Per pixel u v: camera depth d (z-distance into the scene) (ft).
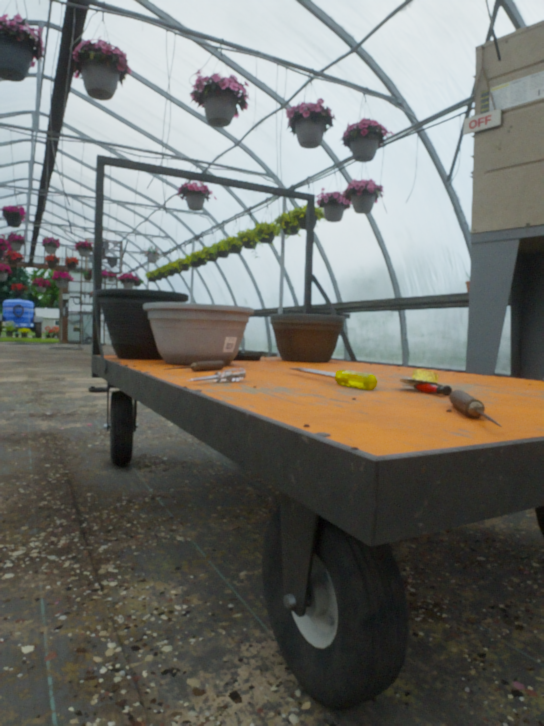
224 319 4.031
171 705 1.831
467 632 2.360
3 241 22.764
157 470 5.099
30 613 2.387
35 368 17.947
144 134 22.022
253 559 3.122
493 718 1.786
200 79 10.803
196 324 3.971
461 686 1.969
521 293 8.428
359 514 1.104
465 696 1.909
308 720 1.774
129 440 4.965
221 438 1.872
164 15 14.310
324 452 1.235
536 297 8.360
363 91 13.065
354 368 4.522
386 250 18.914
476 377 3.837
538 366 8.352
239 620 2.428
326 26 12.570
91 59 9.416
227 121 11.210
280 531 2.060
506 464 1.267
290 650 1.979
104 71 9.686
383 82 13.522
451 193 14.899
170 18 14.401
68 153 27.756
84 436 6.608
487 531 3.680
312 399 2.126
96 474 4.870
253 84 15.964
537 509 3.176
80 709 1.769
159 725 1.729
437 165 14.582
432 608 2.581
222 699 1.873
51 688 1.871
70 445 6.067
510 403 2.194
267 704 1.852
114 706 1.795
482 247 6.952
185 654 2.145
